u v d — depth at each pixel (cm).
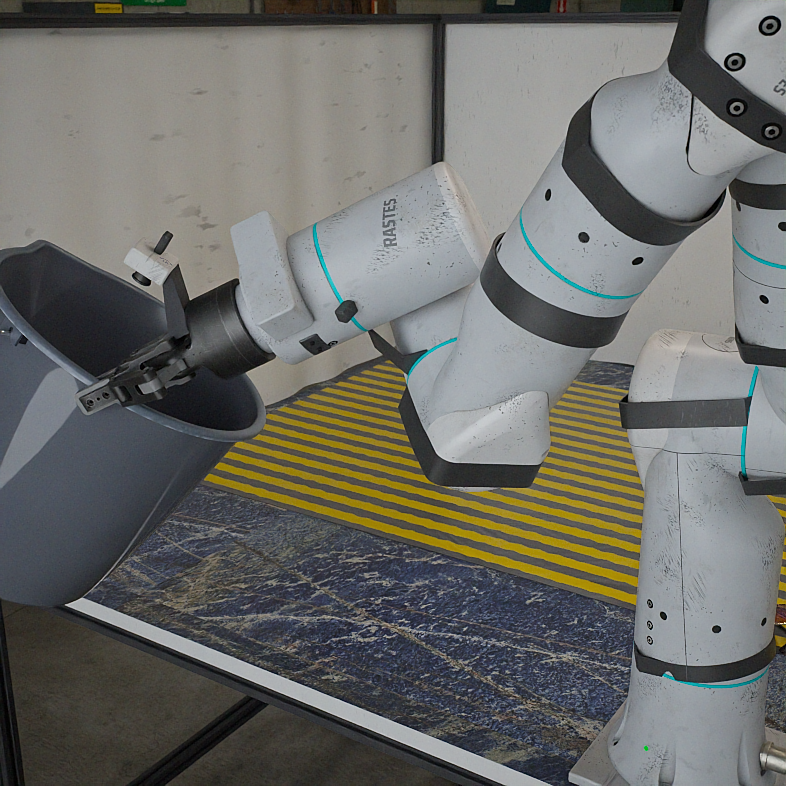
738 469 92.2
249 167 194.1
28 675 262.7
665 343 94.6
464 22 228.4
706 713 99.0
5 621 286.3
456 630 132.0
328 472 177.9
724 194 71.1
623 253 70.5
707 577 94.8
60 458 98.7
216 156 186.5
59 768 230.1
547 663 125.2
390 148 229.8
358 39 214.3
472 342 80.8
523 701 118.3
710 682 97.7
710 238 215.2
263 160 196.3
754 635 97.1
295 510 164.2
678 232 69.0
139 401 89.9
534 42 224.2
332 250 85.1
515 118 231.4
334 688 120.7
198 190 184.2
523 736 112.5
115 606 137.8
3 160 152.1
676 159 64.9
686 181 66.0
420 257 83.8
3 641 159.9
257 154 194.9
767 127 60.7
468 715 115.9
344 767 229.7
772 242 75.4
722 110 60.8
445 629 132.2
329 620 134.3
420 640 129.9
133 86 168.6
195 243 185.7
